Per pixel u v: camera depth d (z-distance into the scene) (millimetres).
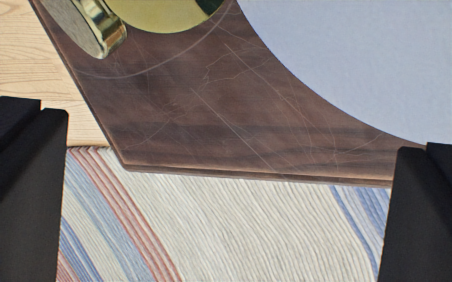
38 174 64
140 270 1569
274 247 1376
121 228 1512
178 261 1504
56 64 1328
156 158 467
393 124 340
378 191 1202
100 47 375
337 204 1251
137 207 1451
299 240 1340
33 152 63
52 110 74
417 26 307
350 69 331
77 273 1664
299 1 320
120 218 1493
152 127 453
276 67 394
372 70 327
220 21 390
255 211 1335
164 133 452
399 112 335
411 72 321
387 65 323
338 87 339
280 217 1321
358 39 321
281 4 325
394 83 327
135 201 1442
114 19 365
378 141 396
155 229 1473
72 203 1520
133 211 1463
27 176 60
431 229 61
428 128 334
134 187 1418
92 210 1510
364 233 1269
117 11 359
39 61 1340
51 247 73
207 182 1337
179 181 1362
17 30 1316
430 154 74
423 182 66
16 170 58
